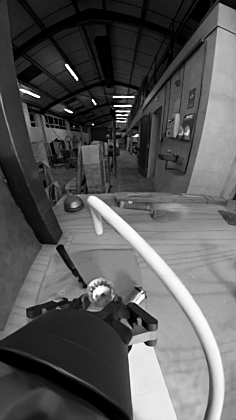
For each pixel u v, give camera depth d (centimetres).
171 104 137.7
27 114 498.0
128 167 494.7
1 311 13.7
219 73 47.6
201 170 120.6
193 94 83.3
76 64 319.2
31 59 190.5
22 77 260.8
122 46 230.3
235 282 20.0
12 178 16.8
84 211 42.6
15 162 14.9
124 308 12.8
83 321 5.2
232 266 23.3
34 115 601.7
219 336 12.9
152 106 229.3
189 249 28.4
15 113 11.2
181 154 142.9
